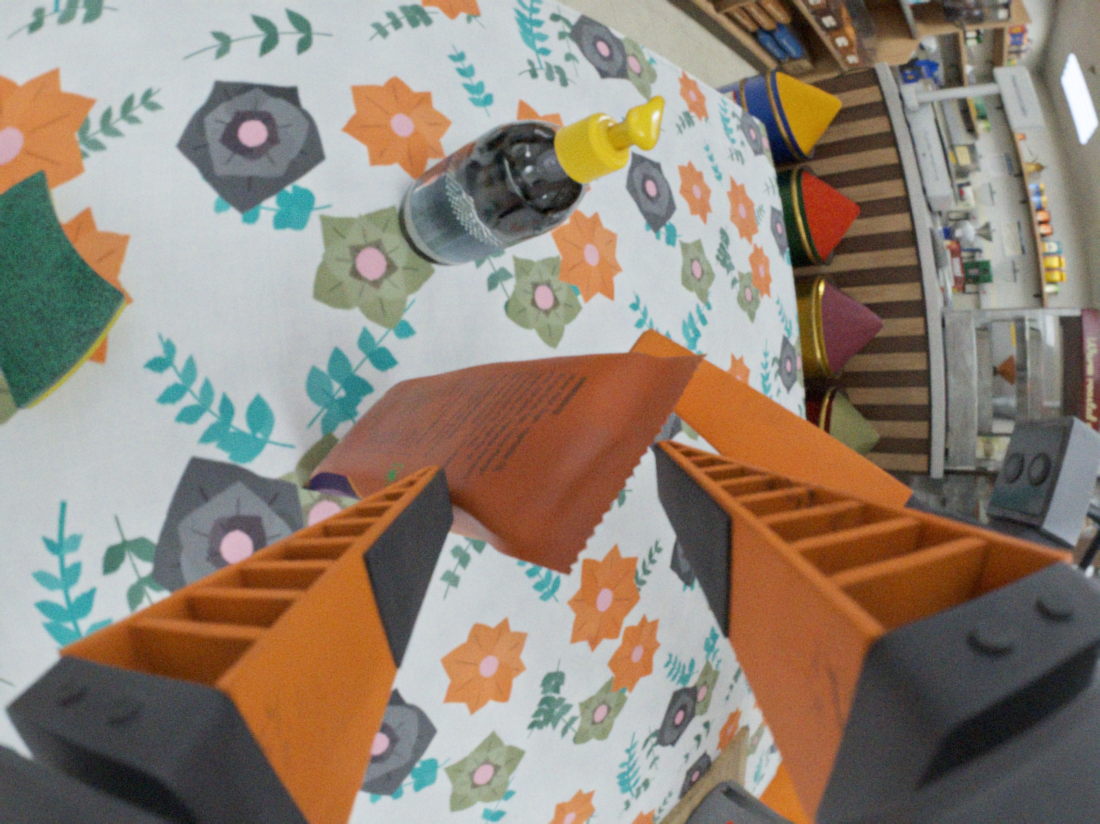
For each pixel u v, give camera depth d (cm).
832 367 107.5
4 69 9.5
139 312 18.2
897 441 117.3
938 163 95.2
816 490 7.5
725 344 57.1
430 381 21.0
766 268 67.1
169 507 19.5
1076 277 258.8
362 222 26.5
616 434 13.3
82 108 13.9
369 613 7.1
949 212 319.5
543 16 35.8
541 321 36.6
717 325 55.7
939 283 118.1
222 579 6.3
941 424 106.0
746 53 237.3
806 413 110.5
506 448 13.4
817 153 113.9
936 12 182.7
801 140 98.6
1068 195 243.7
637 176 45.0
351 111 25.2
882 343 115.3
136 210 17.4
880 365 116.3
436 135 29.6
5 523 13.1
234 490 22.0
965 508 113.5
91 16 12.4
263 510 23.1
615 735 44.4
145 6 14.6
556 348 37.7
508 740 34.7
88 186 15.2
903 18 200.3
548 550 11.2
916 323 106.8
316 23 22.4
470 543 32.5
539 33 35.6
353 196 26.0
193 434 20.5
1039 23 158.3
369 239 26.9
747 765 72.8
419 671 29.5
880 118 97.9
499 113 33.1
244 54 19.8
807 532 6.6
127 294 17.6
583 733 41.0
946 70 271.1
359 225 26.4
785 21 203.2
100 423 17.0
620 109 43.3
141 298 18.2
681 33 191.7
